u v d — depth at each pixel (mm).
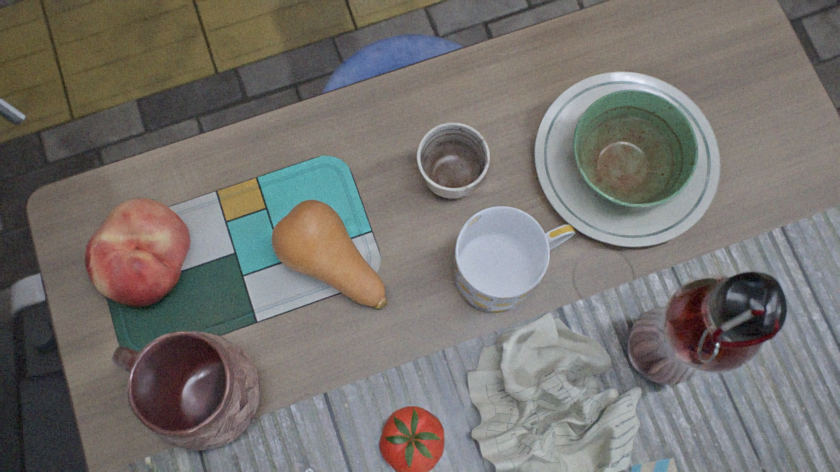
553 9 1698
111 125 1625
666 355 647
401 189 800
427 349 758
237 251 781
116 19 1686
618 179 792
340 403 744
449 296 772
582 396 704
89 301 769
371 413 741
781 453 733
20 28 1684
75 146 1613
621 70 835
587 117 762
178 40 1674
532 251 757
